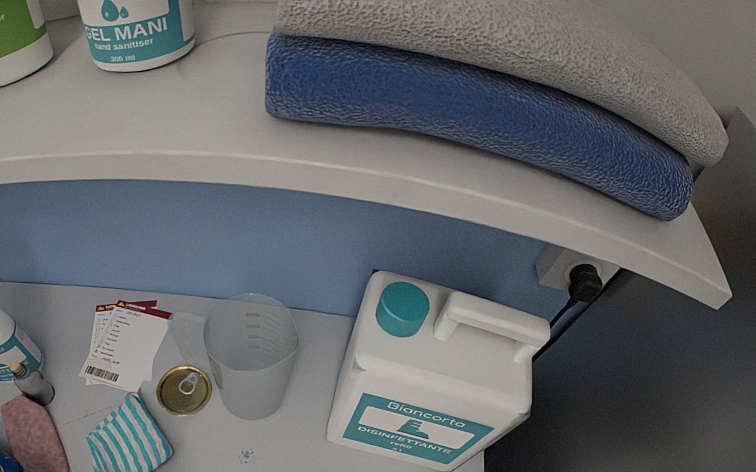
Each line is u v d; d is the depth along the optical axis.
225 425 0.637
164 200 0.529
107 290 0.726
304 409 0.644
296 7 0.130
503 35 0.122
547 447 0.583
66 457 0.622
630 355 0.410
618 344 0.434
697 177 0.282
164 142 0.199
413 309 0.399
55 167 0.209
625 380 0.418
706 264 0.178
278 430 0.634
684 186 0.149
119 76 0.230
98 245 0.628
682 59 0.164
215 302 0.711
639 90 0.115
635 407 0.396
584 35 0.108
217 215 0.543
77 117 0.213
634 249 0.180
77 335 0.696
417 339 0.422
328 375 0.662
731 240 0.231
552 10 0.108
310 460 0.618
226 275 0.658
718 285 0.172
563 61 0.121
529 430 0.644
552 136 0.161
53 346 0.690
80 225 0.589
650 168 0.152
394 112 0.175
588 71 0.120
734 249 0.229
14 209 0.564
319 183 0.202
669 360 0.342
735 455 0.239
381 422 0.512
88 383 0.664
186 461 0.620
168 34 0.209
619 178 0.164
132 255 0.643
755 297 0.209
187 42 0.224
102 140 0.203
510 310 0.373
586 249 0.194
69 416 0.647
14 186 0.520
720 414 0.263
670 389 0.339
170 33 0.209
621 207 0.188
